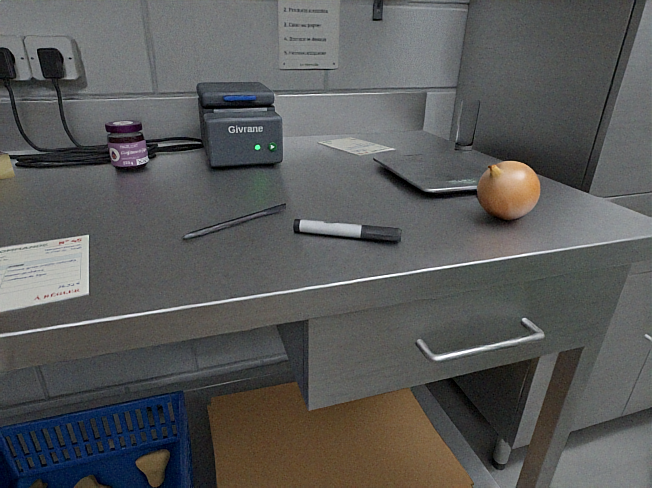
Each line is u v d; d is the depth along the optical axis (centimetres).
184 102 97.2
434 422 115.9
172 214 60.6
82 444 99.2
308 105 105.9
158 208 62.6
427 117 119.7
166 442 106.4
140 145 78.0
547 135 90.9
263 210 60.1
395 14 105.4
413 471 98.3
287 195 68.5
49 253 49.2
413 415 112.9
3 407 117.7
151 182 73.3
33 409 120.7
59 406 122.7
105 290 42.5
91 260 48.1
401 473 97.8
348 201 66.4
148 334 40.3
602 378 113.0
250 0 94.8
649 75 75.7
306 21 99.5
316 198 67.4
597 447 133.2
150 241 52.7
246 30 97.0
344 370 52.4
